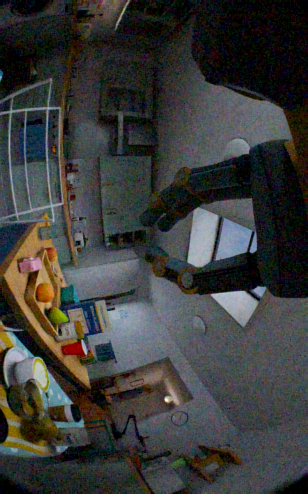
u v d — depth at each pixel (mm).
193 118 1403
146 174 2361
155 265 117
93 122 1966
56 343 533
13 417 102
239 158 67
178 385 2908
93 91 1710
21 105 1050
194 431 1150
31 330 388
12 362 217
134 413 3964
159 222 140
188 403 1619
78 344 603
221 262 79
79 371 681
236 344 1311
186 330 2297
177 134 1741
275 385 770
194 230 1887
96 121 1976
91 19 506
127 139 2060
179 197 107
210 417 1333
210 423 1234
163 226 138
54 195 1741
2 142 1182
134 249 3217
